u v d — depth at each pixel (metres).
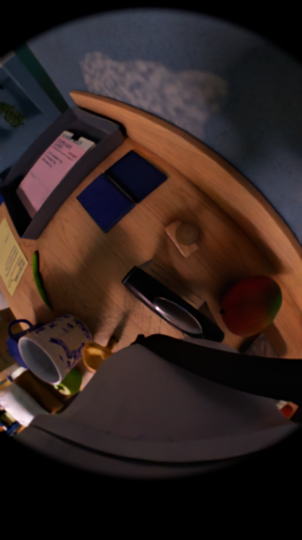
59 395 0.660
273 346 0.207
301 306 0.191
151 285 0.132
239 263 0.235
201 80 0.082
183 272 0.245
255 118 0.083
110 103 0.192
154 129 0.192
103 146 0.241
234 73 0.054
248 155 0.130
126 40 0.057
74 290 0.263
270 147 0.096
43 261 0.275
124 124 0.235
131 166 0.267
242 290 0.177
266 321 0.145
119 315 0.250
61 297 0.265
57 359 0.142
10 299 0.283
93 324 0.254
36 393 0.520
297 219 0.127
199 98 0.107
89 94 0.204
